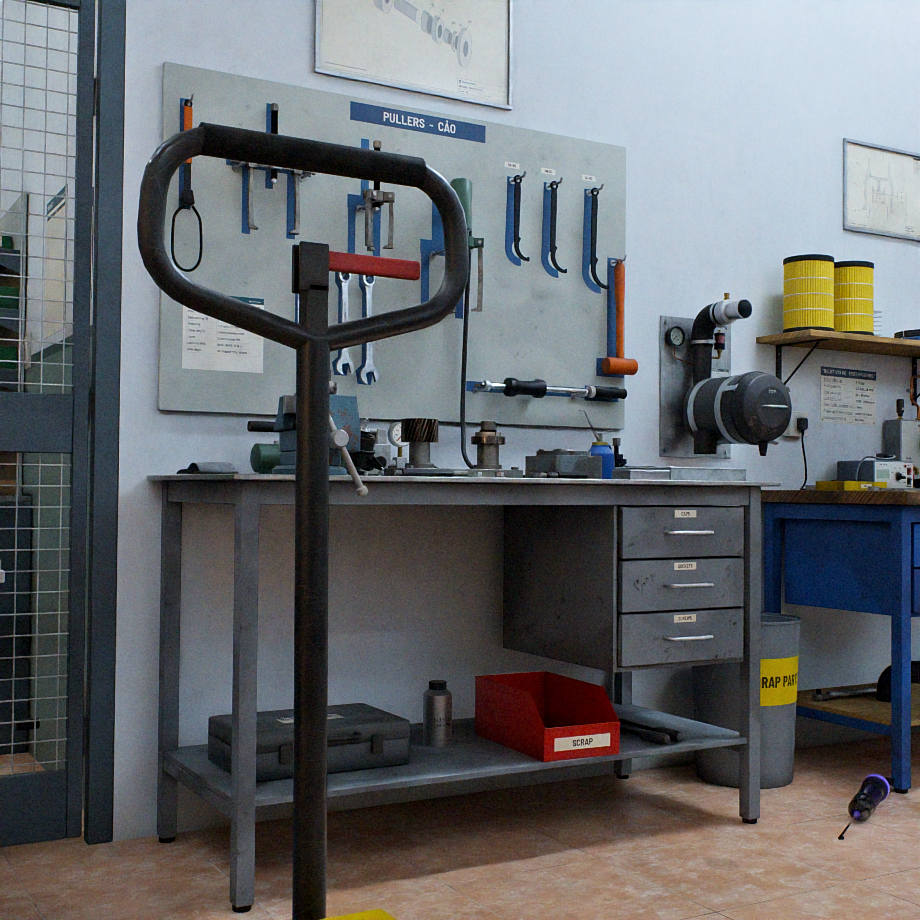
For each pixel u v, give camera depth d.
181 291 1.136
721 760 3.473
